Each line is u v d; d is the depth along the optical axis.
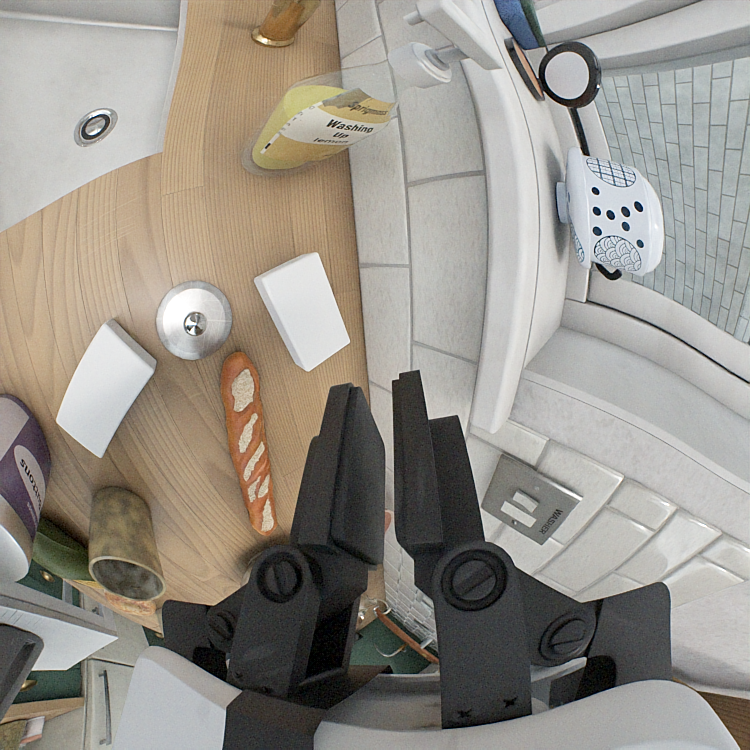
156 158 0.093
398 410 0.051
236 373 0.198
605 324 0.208
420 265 0.202
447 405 0.242
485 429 0.179
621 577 0.101
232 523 0.269
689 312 0.099
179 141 0.098
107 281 0.114
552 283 0.172
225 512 0.257
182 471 0.208
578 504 0.151
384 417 0.341
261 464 0.243
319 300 0.220
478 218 0.145
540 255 0.129
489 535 0.257
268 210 0.183
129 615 0.148
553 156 0.120
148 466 0.181
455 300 0.190
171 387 0.182
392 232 0.209
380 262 0.238
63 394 0.103
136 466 0.171
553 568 0.183
